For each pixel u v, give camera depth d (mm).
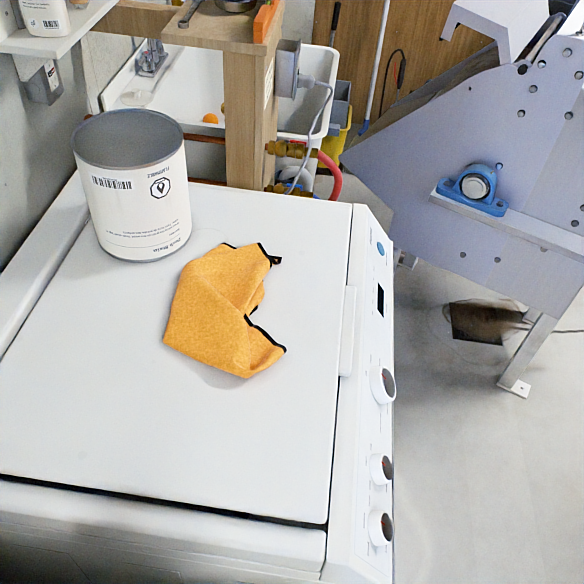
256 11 1074
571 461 1743
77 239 912
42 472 632
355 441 710
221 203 1006
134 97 1441
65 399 700
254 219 980
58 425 674
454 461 1715
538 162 1359
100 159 755
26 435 662
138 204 793
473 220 1568
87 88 1308
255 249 905
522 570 1501
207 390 724
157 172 771
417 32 2475
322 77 1831
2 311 774
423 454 1724
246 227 963
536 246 1508
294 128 1979
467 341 2063
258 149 1125
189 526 620
